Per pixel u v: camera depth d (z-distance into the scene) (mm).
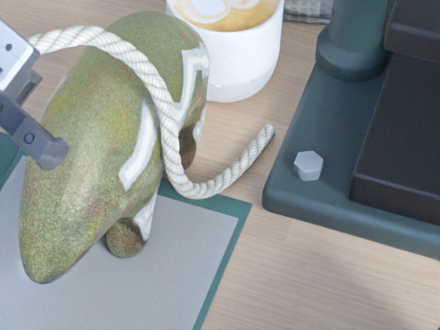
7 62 371
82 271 575
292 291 573
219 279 574
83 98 516
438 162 579
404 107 607
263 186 622
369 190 576
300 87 679
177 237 592
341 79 655
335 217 588
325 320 561
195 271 577
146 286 569
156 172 543
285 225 603
